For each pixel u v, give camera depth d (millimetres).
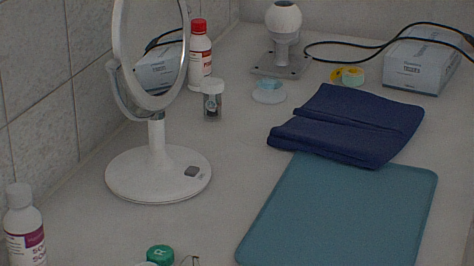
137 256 994
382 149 1187
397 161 1204
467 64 1529
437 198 1116
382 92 1416
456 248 1014
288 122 1275
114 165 1156
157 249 978
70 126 1141
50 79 1071
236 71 1490
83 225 1051
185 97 1391
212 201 1104
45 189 1108
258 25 1701
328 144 1192
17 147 1027
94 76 1181
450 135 1278
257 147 1238
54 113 1095
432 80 1388
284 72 1467
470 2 1556
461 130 1293
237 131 1283
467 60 1546
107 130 1248
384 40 1652
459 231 1047
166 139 1258
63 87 1105
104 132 1240
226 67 1506
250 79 1459
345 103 1337
